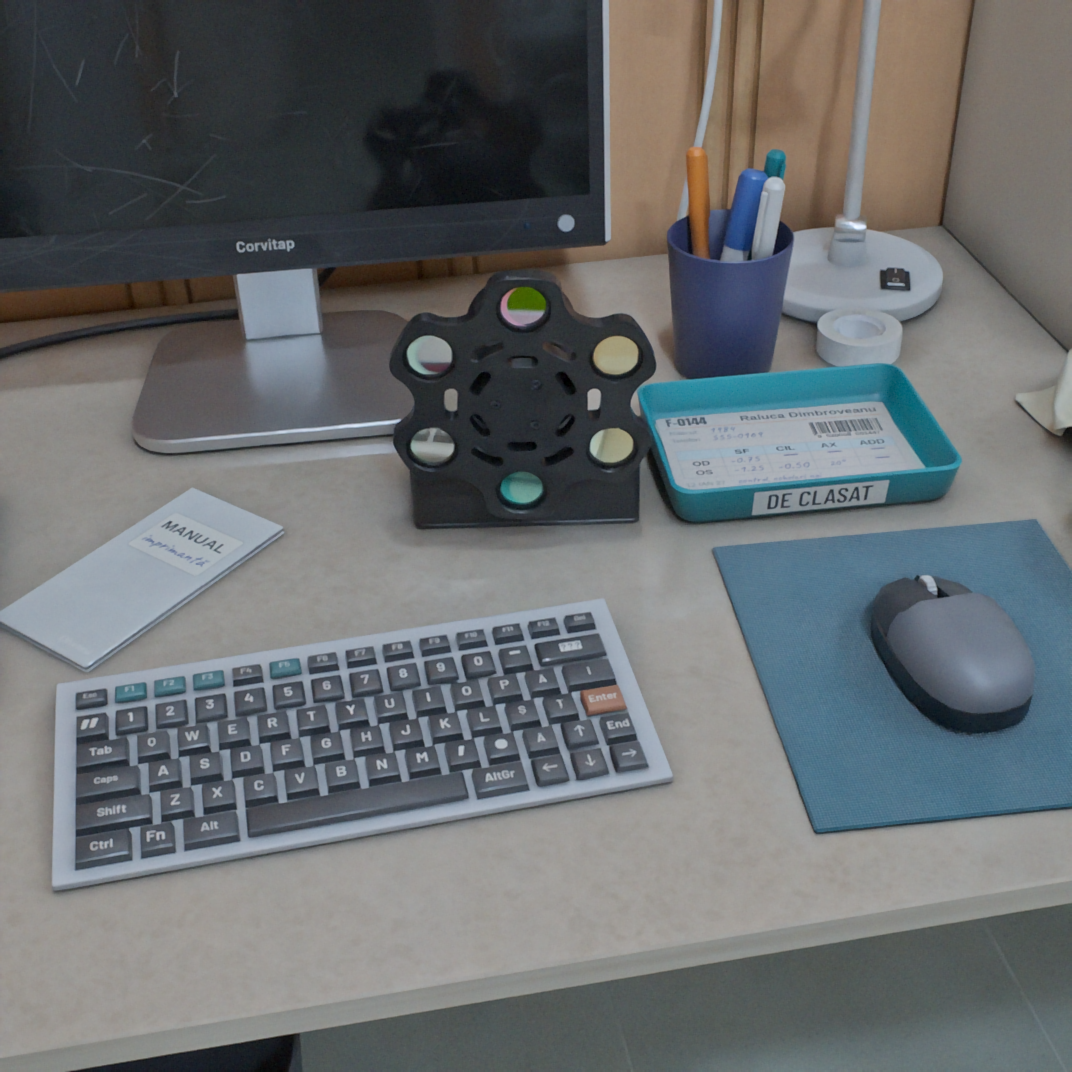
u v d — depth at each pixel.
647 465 0.935
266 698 0.749
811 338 1.062
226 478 0.936
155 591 0.835
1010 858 0.670
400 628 0.812
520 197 0.967
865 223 1.089
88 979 0.629
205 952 0.639
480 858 0.678
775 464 0.923
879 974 1.528
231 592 0.841
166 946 0.642
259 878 0.672
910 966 1.535
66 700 0.750
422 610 0.824
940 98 1.158
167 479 0.936
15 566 0.866
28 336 1.094
